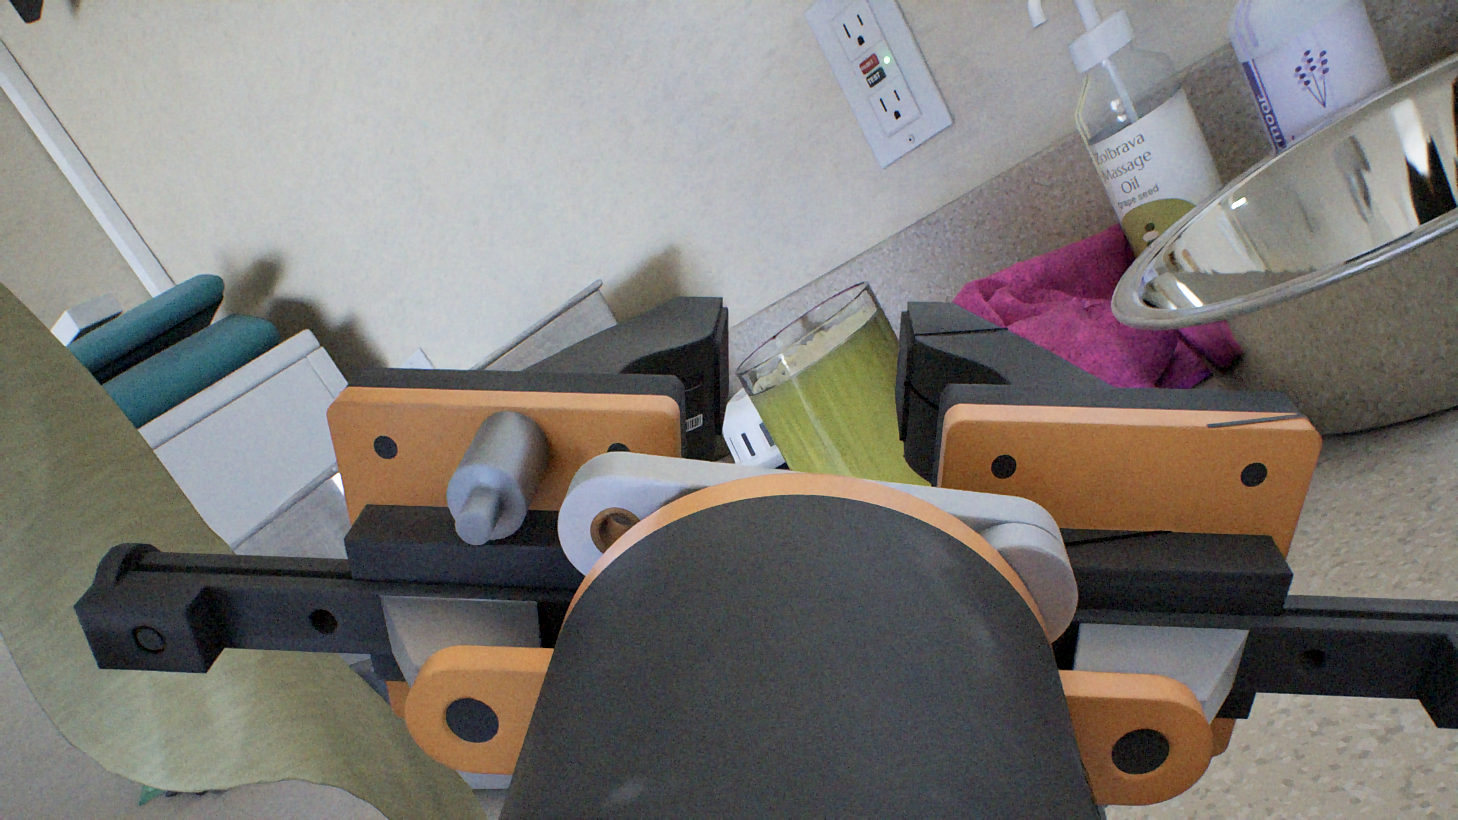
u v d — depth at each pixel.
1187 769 0.115
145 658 0.133
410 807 0.430
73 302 1.626
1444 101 0.450
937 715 0.079
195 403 1.238
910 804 0.071
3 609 0.386
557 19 0.911
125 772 0.387
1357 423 0.382
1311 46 0.492
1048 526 0.112
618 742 0.079
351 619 0.133
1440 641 0.124
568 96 0.952
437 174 1.127
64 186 1.638
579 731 0.084
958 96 0.733
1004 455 0.126
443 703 0.118
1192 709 0.111
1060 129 0.703
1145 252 0.479
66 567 0.385
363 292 1.349
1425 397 0.362
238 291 1.559
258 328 1.342
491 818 0.596
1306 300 0.352
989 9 0.688
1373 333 0.351
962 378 0.170
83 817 1.553
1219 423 0.123
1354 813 0.249
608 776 0.077
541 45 0.938
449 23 0.992
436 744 0.121
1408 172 0.465
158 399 1.254
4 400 0.377
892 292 0.834
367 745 0.425
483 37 0.975
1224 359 0.401
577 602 0.109
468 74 1.014
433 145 1.104
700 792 0.072
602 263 1.047
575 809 0.076
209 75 1.287
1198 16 0.618
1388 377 0.361
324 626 0.136
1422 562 0.308
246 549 0.933
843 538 0.095
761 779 0.072
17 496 0.380
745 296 0.956
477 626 0.126
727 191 0.902
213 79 1.287
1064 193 0.706
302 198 1.313
